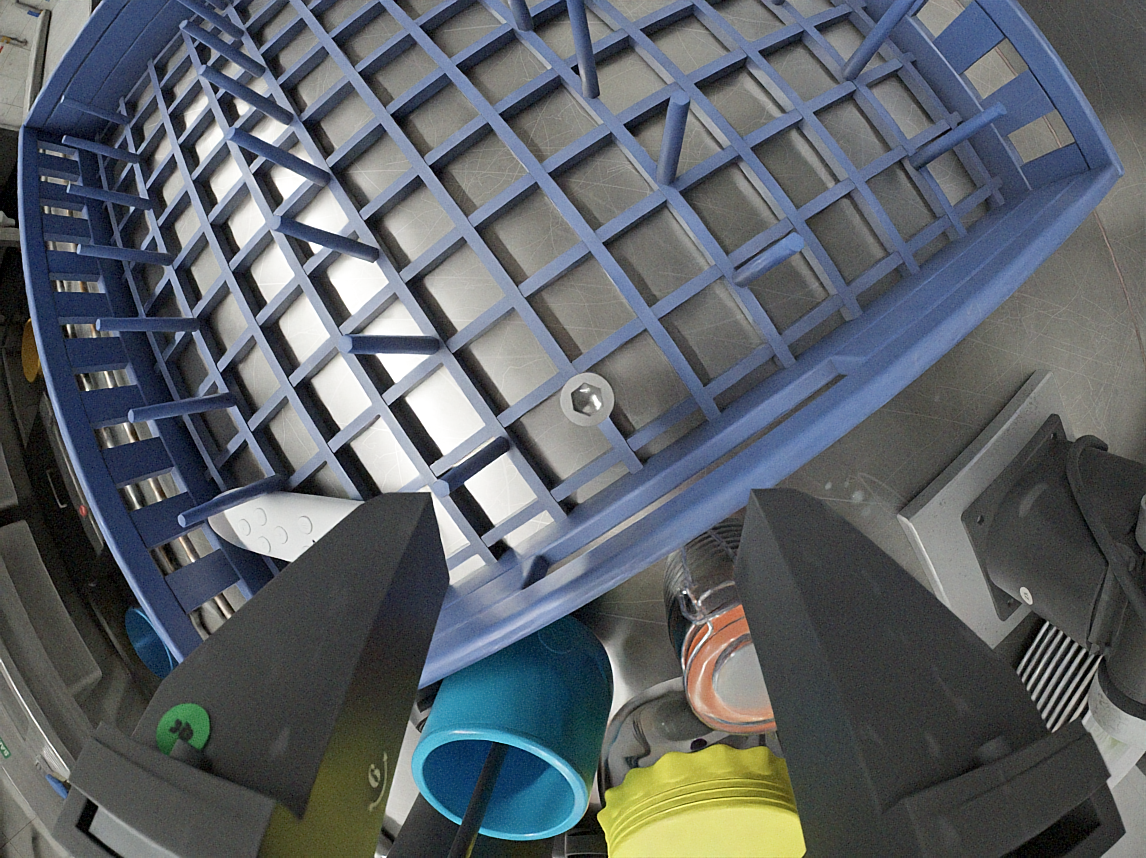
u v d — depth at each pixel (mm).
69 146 205
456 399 238
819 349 197
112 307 227
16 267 1081
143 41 193
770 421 185
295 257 224
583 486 238
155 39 202
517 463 227
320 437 237
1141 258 149
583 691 179
